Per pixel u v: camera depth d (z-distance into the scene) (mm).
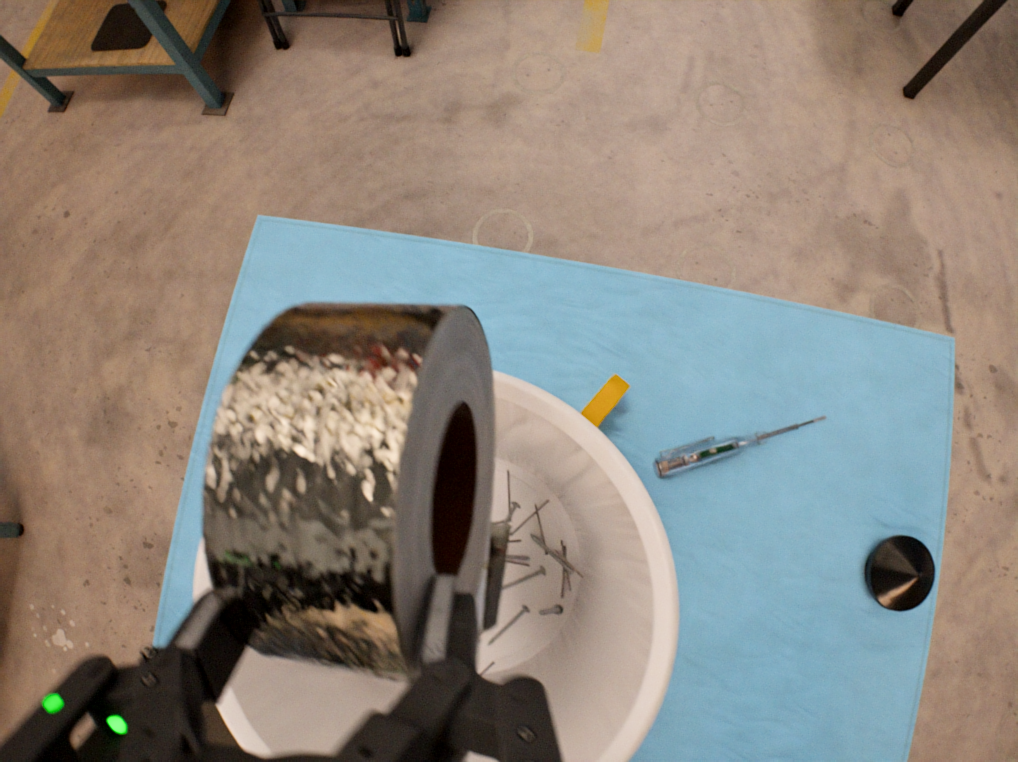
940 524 564
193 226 1503
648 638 323
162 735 110
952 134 1483
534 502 583
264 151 1539
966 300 1385
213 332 1441
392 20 1446
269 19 1504
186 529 593
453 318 189
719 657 550
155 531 1347
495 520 581
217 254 1483
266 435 153
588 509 455
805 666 543
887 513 569
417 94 1553
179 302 1461
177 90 1601
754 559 567
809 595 557
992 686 1193
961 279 1397
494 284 632
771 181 1465
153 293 1470
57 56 1412
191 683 142
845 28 1563
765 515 575
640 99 1525
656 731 538
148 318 1457
